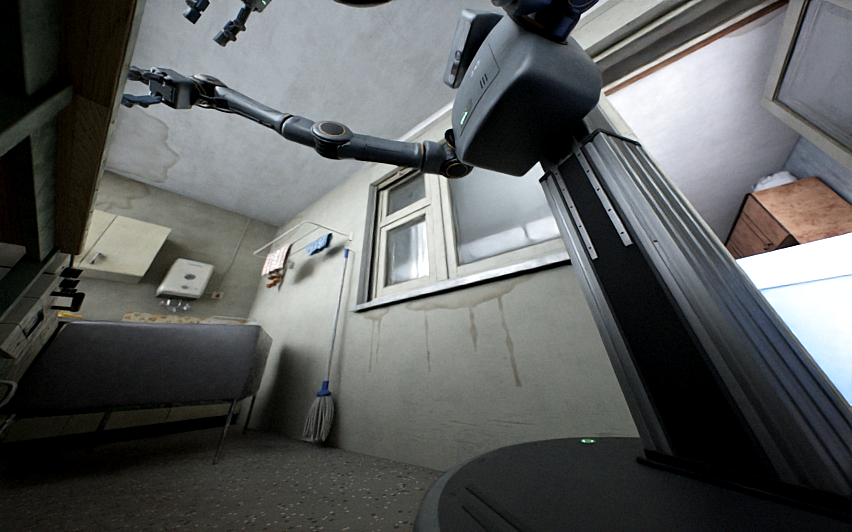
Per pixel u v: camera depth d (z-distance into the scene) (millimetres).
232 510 703
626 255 406
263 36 1435
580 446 416
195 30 1399
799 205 2304
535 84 439
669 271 351
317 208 2710
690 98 1920
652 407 343
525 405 836
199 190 2597
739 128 2191
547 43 443
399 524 608
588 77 464
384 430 1121
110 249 1945
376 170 2217
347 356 1467
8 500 820
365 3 389
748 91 1887
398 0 1317
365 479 867
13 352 793
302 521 637
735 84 1834
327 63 1573
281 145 2124
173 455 1227
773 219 2368
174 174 2380
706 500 245
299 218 2931
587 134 517
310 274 2180
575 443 432
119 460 1184
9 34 230
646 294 372
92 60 294
